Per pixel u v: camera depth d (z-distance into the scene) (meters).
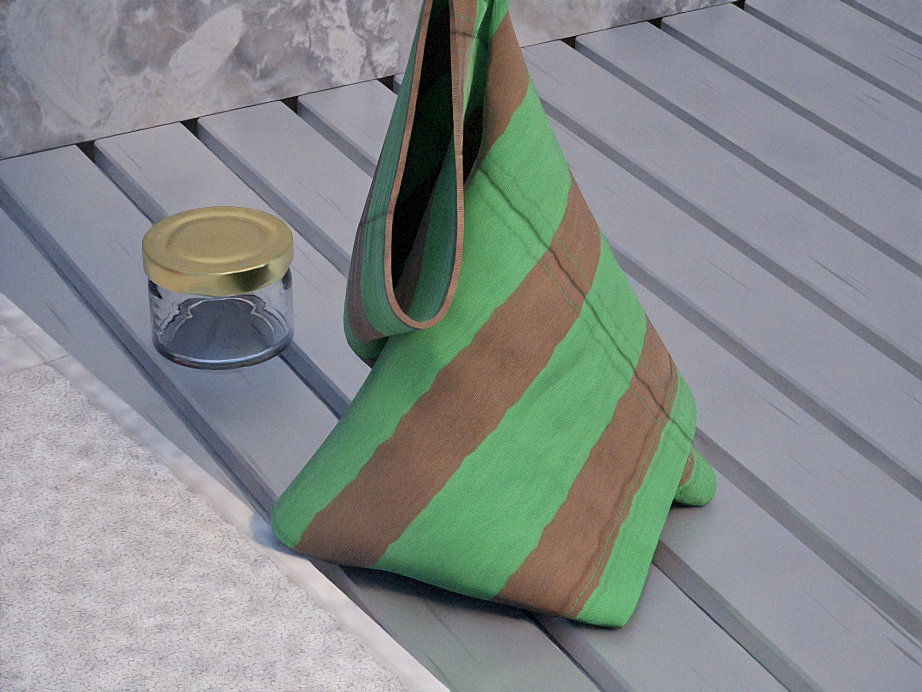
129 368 0.966
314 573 0.834
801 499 0.881
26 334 0.982
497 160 0.797
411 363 0.809
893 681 0.786
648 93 1.215
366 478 0.815
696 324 1.012
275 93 1.196
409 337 0.812
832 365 0.966
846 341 0.983
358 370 0.964
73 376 0.952
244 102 1.189
